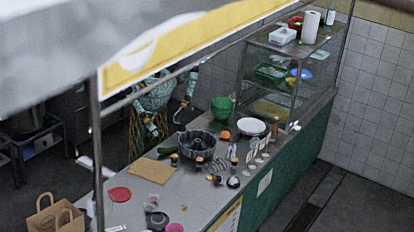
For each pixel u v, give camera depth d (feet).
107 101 14.471
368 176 14.460
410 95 12.678
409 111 12.873
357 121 13.955
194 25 5.834
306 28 10.717
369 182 14.365
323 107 13.032
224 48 6.826
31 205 12.359
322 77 14.065
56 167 13.853
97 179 5.334
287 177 12.382
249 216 10.706
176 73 5.974
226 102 11.619
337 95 14.008
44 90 2.519
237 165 9.983
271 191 11.528
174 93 17.879
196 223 8.388
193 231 8.209
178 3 3.390
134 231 8.096
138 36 3.123
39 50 2.408
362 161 14.381
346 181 14.333
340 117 14.239
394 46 12.412
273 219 12.649
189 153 9.874
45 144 13.068
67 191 12.977
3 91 2.300
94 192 5.554
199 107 17.429
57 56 2.524
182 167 9.779
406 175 13.678
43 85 2.503
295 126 11.522
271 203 11.955
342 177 14.509
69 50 2.584
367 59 13.014
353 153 14.459
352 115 13.975
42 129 14.016
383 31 12.429
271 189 11.460
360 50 13.030
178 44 5.684
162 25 3.330
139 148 11.730
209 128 11.039
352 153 14.480
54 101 13.736
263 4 7.332
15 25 2.235
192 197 8.990
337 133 14.518
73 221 7.131
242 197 9.755
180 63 17.111
